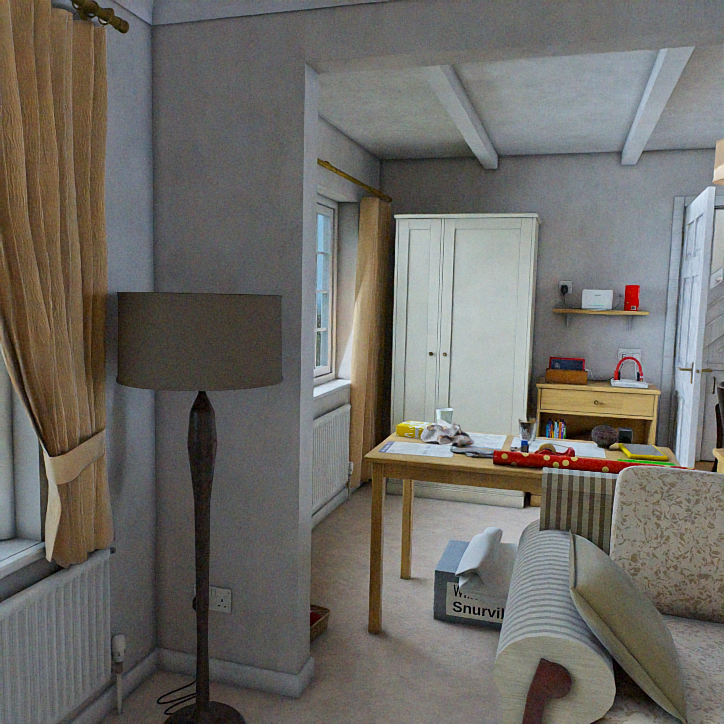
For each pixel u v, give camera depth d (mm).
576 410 4355
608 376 4652
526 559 2053
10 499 1891
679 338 4392
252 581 2335
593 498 2209
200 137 2235
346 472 4420
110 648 2138
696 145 4266
